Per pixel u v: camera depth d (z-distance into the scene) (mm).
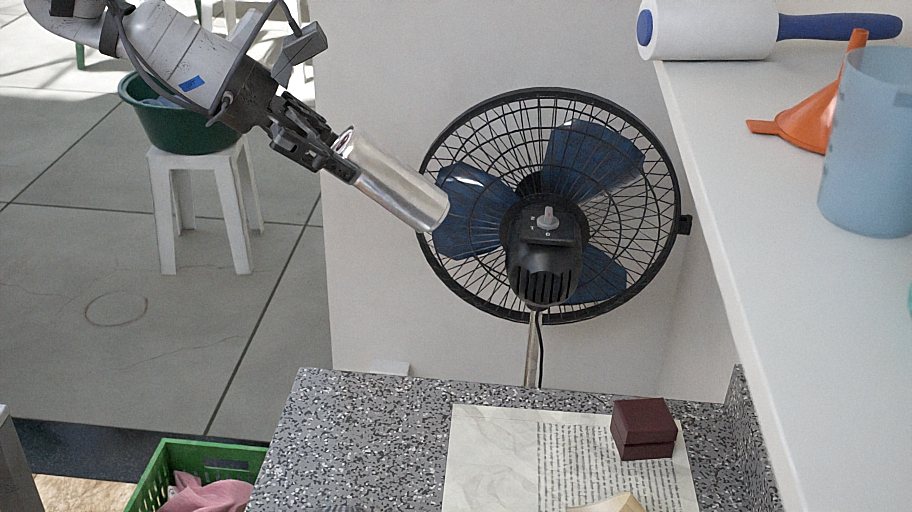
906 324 389
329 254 1666
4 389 2379
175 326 2645
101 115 3976
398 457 1014
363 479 983
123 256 2970
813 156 538
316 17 1404
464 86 1445
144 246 3028
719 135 561
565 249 1197
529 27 1378
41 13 790
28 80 4316
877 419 335
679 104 605
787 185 503
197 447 1935
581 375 1774
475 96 1453
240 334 2622
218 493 1871
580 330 1709
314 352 2560
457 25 1388
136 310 2708
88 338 2582
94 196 3323
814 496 300
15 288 2789
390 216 1604
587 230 1308
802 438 325
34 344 2550
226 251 3017
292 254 3016
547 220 1194
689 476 1002
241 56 804
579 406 1099
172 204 3288
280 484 973
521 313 1486
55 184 3396
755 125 566
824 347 373
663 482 993
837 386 351
